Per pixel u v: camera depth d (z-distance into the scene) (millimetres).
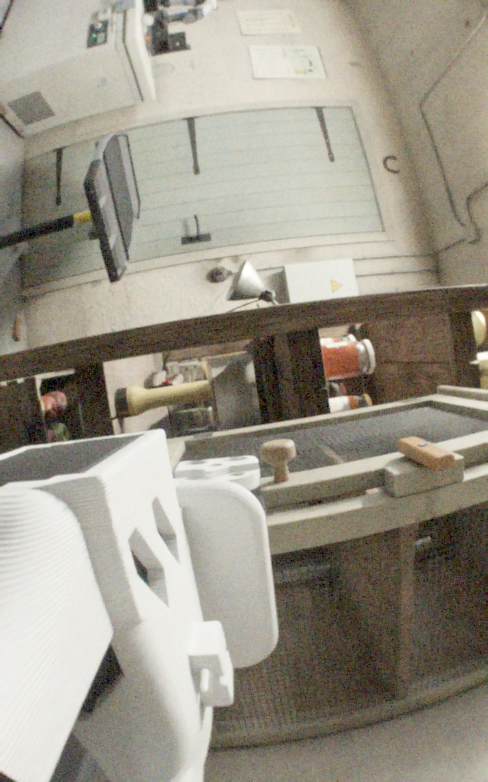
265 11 1993
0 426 855
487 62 1104
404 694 297
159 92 1998
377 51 1976
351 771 234
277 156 2058
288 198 2072
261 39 2012
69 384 1240
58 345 636
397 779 209
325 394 711
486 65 1121
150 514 53
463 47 1189
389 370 1180
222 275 2029
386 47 1847
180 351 1319
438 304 670
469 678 297
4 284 1793
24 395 855
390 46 1798
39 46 1291
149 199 2029
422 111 1784
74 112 1790
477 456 311
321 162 2073
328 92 2055
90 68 1447
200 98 2014
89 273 2016
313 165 2071
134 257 2040
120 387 774
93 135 1974
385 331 1163
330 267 1986
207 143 2032
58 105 1670
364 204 2097
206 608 79
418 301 668
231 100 2025
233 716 329
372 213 2101
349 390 1661
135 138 2005
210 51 1997
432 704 300
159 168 2024
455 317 719
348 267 1991
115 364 761
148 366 1077
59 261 2014
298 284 1981
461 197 1716
